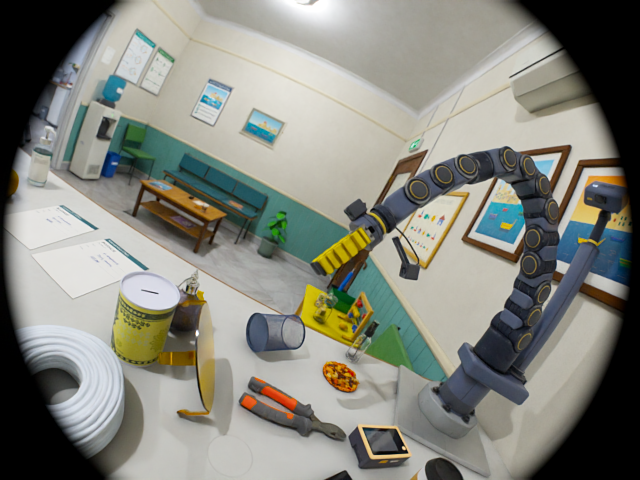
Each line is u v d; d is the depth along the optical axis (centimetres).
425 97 297.9
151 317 28.8
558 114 81.3
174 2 255.7
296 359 53.2
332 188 386.8
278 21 276.7
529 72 83.5
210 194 345.2
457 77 220.0
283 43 334.3
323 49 307.1
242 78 351.7
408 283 157.8
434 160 216.0
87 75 210.5
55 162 230.3
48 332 20.7
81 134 242.5
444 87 251.4
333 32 254.9
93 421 16.9
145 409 25.8
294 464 29.4
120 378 23.1
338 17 221.6
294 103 360.0
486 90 164.8
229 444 27.9
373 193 386.7
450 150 189.7
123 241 55.8
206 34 333.7
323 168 380.6
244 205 394.6
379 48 245.7
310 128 368.0
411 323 130.0
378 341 128.7
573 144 69.5
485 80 173.4
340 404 46.0
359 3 186.0
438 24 164.7
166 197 252.3
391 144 369.8
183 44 329.9
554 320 46.5
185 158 369.8
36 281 29.5
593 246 42.7
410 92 307.5
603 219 42.3
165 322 31.2
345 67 331.6
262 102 360.2
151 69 303.1
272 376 44.8
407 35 200.2
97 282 39.1
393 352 109.2
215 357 41.6
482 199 119.9
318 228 399.7
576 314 49.7
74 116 224.8
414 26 182.8
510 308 48.6
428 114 313.7
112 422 18.7
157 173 385.3
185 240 283.5
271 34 321.5
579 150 66.0
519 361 49.8
